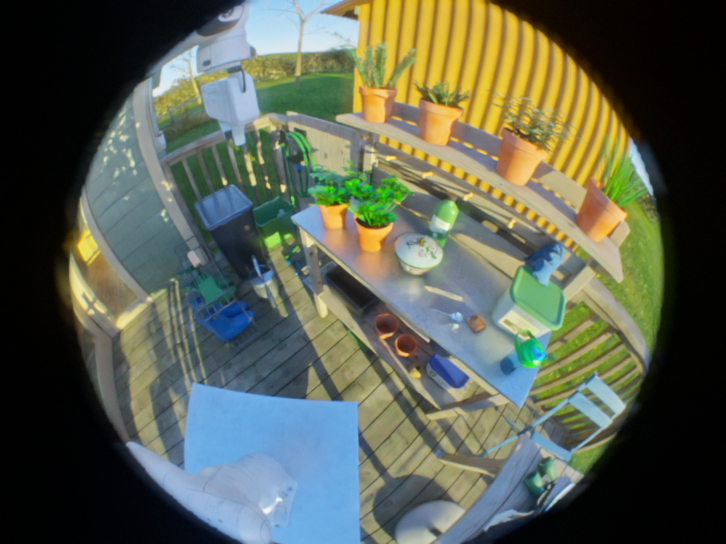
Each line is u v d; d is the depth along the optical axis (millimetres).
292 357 1341
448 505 775
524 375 532
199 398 471
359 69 520
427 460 998
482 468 593
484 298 694
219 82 214
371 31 1163
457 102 498
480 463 635
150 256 1275
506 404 1200
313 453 434
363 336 1179
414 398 1232
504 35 784
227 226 1265
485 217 754
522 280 561
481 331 619
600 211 321
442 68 1252
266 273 1469
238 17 122
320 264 1821
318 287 1251
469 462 708
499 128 1396
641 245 3079
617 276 322
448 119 500
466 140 610
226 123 321
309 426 475
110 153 594
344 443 457
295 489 365
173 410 985
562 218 408
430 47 1145
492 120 1380
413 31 1082
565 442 931
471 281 734
